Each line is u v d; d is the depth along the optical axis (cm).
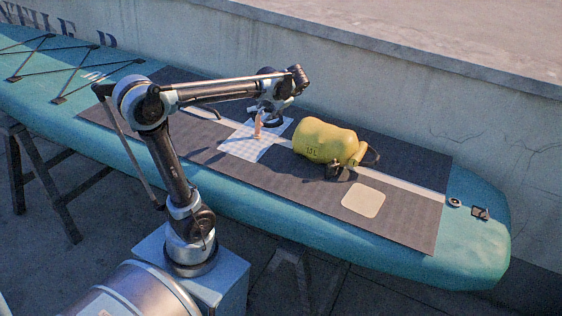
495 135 176.7
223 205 147.8
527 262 201.3
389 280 227.9
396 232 136.5
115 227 237.5
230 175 151.2
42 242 223.7
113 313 122.4
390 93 187.3
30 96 182.1
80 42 230.6
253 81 124.5
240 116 184.8
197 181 150.9
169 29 222.7
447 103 178.5
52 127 171.2
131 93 98.1
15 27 231.3
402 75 180.7
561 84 154.1
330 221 139.5
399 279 229.2
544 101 161.7
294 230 140.8
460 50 172.2
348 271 229.9
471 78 169.0
